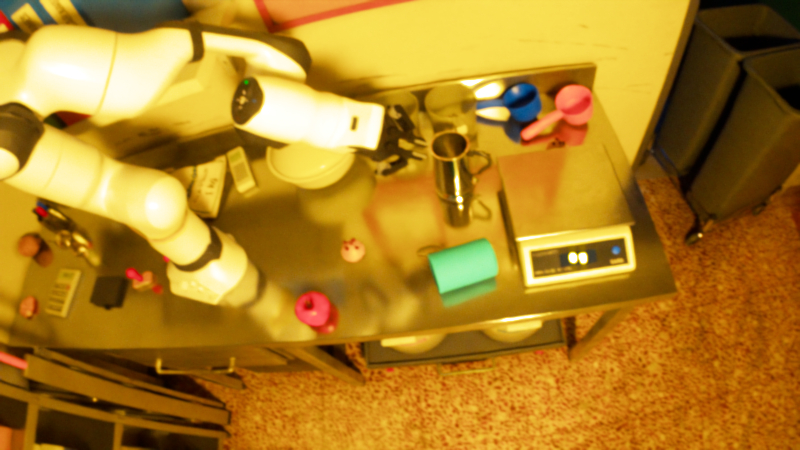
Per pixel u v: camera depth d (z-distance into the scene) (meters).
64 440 0.992
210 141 1.139
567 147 0.856
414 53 0.963
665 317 1.478
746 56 0.974
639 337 1.468
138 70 0.417
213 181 1.093
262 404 1.639
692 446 1.210
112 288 0.991
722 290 1.464
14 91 0.336
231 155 1.123
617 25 0.874
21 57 0.331
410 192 0.967
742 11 1.116
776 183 1.313
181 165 1.194
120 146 1.156
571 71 0.974
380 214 0.953
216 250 0.857
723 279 1.484
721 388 1.281
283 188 1.053
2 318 1.021
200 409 1.441
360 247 0.901
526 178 0.837
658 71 0.995
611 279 0.769
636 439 1.284
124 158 1.163
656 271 0.755
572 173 0.821
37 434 1.016
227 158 1.159
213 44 0.499
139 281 0.981
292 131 0.537
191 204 1.042
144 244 1.066
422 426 1.484
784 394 1.178
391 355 1.518
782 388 1.192
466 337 1.497
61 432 1.008
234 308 0.907
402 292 0.849
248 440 1.569
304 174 0.919
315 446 1.515
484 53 0.967
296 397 1.630
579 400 1.409
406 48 0.949
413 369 1.602
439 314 0.810
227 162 1.150
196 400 1.472
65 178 0.504
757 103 0.986
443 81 1.046
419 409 1.519
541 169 0.841
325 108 0.557
